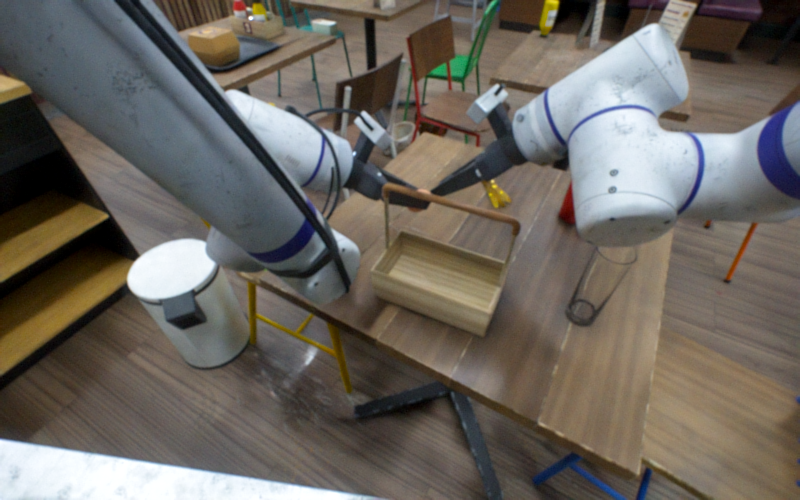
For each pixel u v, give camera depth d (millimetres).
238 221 373
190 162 303
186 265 1207
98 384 1391
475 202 927
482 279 737
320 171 588
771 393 908
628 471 517
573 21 4758
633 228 422
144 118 263
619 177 410
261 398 1357
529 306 707
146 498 511
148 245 1902
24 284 1612
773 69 3643
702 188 416
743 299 1684
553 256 799
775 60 3712
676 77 426
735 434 841
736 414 872
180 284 1156
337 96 1350
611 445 537
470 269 734
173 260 1220
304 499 511
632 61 437
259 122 514
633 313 697
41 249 1337
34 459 544
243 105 503
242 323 1452
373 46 2616
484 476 1150
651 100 442
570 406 576
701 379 932
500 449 1243
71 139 2634
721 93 3243
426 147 1108
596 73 468
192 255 1239
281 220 402
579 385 599
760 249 1907
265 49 1689
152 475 530
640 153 414
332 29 2783
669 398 898
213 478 528
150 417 1308
